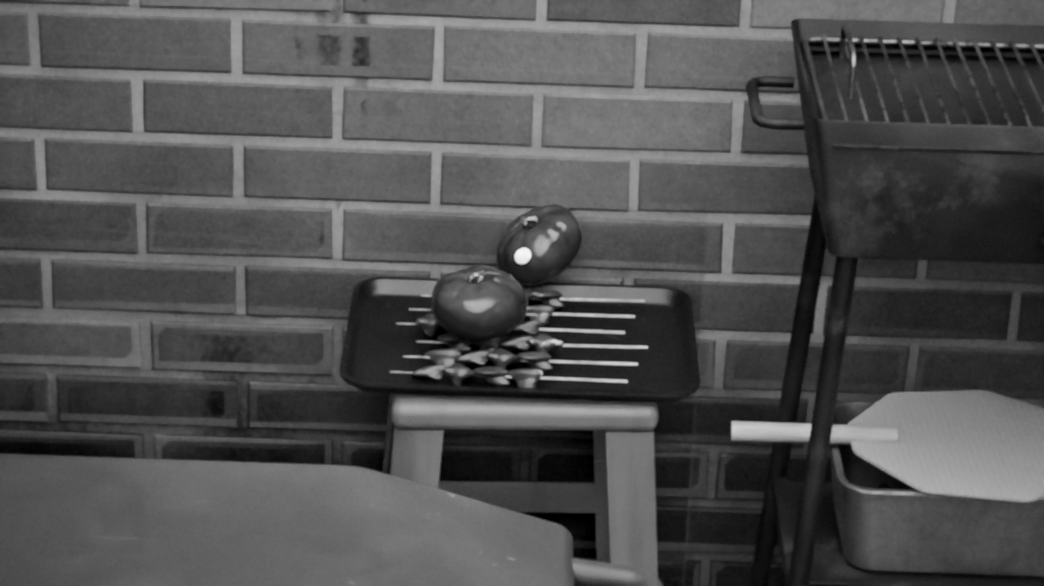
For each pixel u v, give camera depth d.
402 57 2.903
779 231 2.988
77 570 1.275
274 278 3.021
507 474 3.128
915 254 2.601
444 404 2.709
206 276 3.021
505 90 2.922
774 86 2.715
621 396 2.703
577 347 2.833
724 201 2.973
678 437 3.103
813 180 2.734
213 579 1.272
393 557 1.310
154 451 3.123
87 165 2.964
